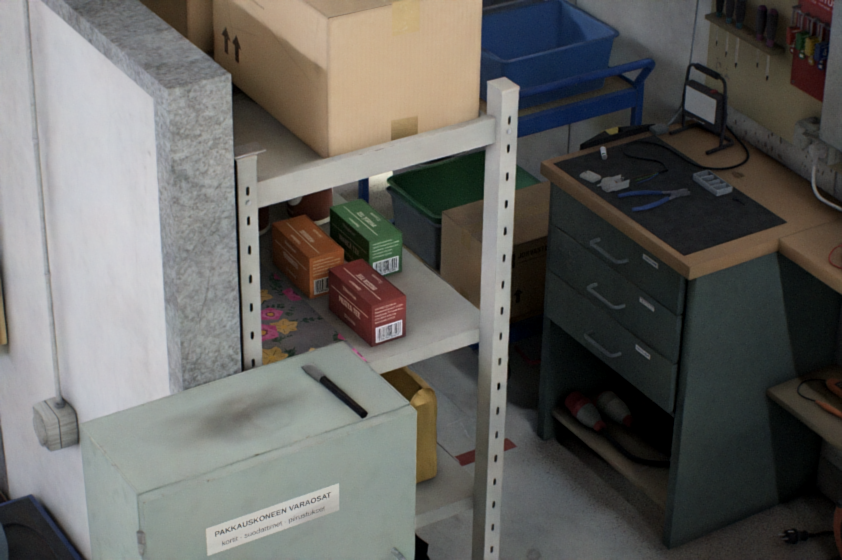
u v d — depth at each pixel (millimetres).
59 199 3416
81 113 3216
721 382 5261
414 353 3438
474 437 5899
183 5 3469
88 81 3153
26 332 3778
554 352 5745
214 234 3041
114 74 3051
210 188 2999
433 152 3223
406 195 6230
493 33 5851
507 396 6077
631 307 5280
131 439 3028
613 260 5230
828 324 5391
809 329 5357
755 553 5456
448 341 3467
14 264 3730
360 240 3598
